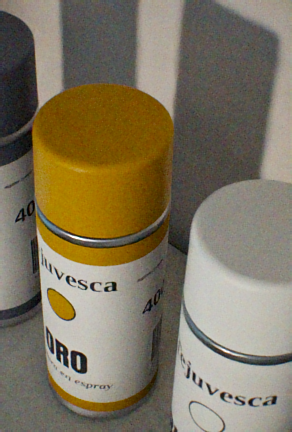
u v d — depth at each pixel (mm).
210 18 494
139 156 398
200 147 557
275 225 372
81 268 437
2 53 449
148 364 511
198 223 371
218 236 366
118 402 517
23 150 485
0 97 451
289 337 370
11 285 547
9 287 547
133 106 423
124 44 557
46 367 553
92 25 569
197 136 554
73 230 420
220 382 396
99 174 394
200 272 366
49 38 609
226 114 525
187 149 567
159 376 552
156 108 423
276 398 401
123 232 420
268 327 364
